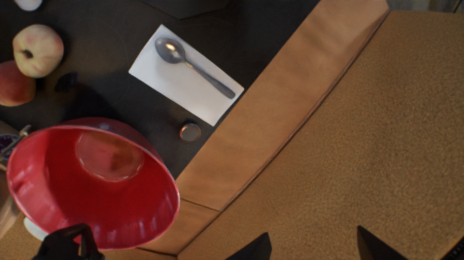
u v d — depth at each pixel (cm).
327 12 68.4
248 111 79.9
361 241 5.6
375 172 53.6
